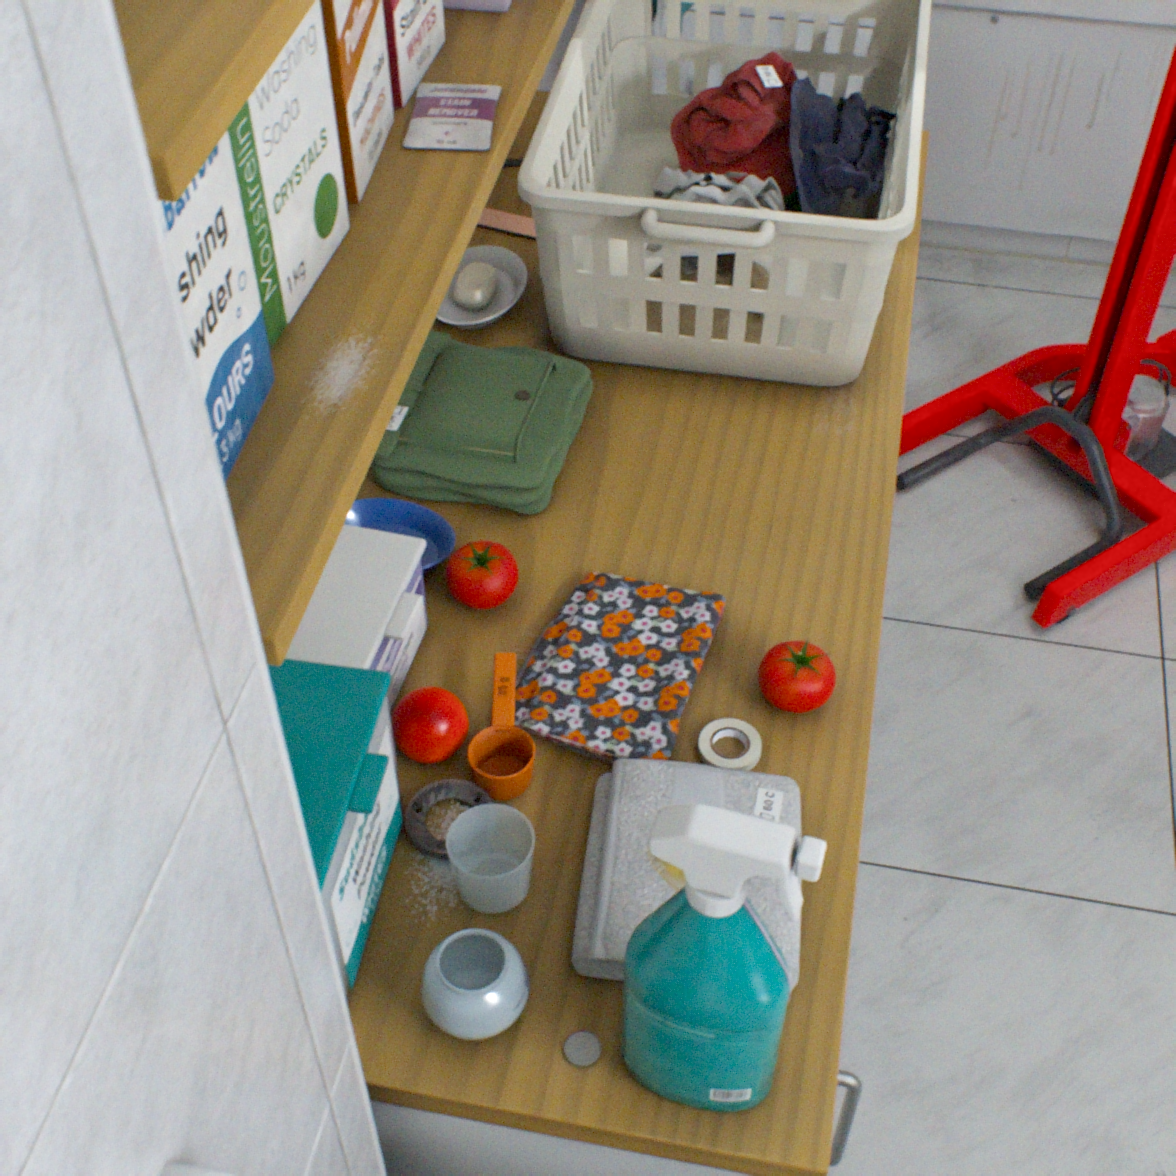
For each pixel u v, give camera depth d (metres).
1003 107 2.846
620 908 1.028
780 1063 0.995
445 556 1.271
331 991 0.814
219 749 0.601
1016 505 2.593
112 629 0.490
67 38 0.411
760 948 0.854
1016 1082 1.894
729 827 0.794
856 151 1.554
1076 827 2.150
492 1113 0.981
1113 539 2.485
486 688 1.208
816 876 0.786
